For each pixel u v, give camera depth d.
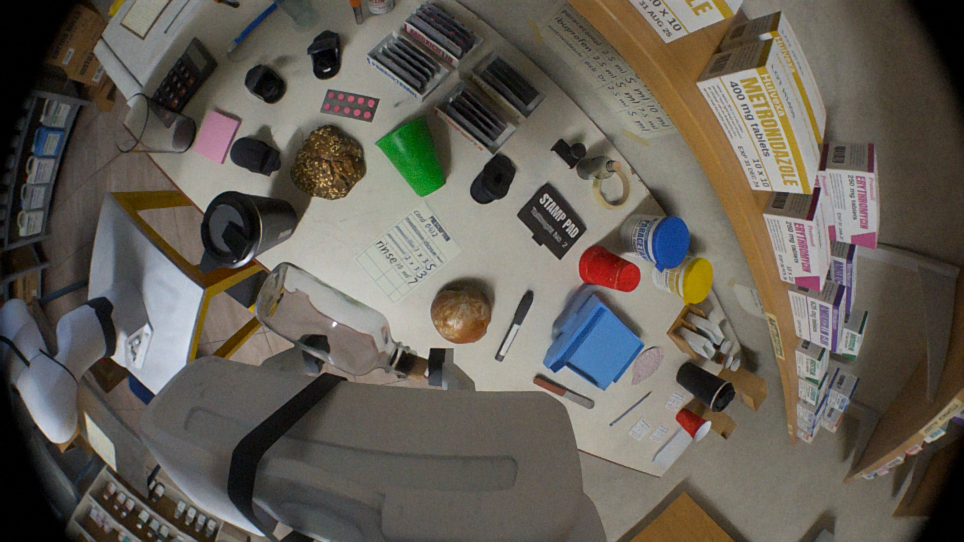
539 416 0.121
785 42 0.095
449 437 0.106
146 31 0.210
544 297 0.567
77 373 0.138
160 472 1.040
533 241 0.536
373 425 0.105
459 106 0.412
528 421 0.118
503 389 0.590
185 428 0.072
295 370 0.150
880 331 0.227
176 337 0.401
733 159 0.164
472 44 0.407
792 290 0.225
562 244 0.535
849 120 0.133
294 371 0.149
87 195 0.629
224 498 0.058
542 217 0.514
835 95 0.130
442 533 0.069
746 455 0.696
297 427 0.094
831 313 0.181
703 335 0.663
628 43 0.132
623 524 0.876
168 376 0.403
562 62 0.433
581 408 0.664
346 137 0.408
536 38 0.410
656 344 0.688
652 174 0.547
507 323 0.558
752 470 0.641
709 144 0.156
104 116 0.565
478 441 0.106
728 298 0.703
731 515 0.590
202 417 0.082
